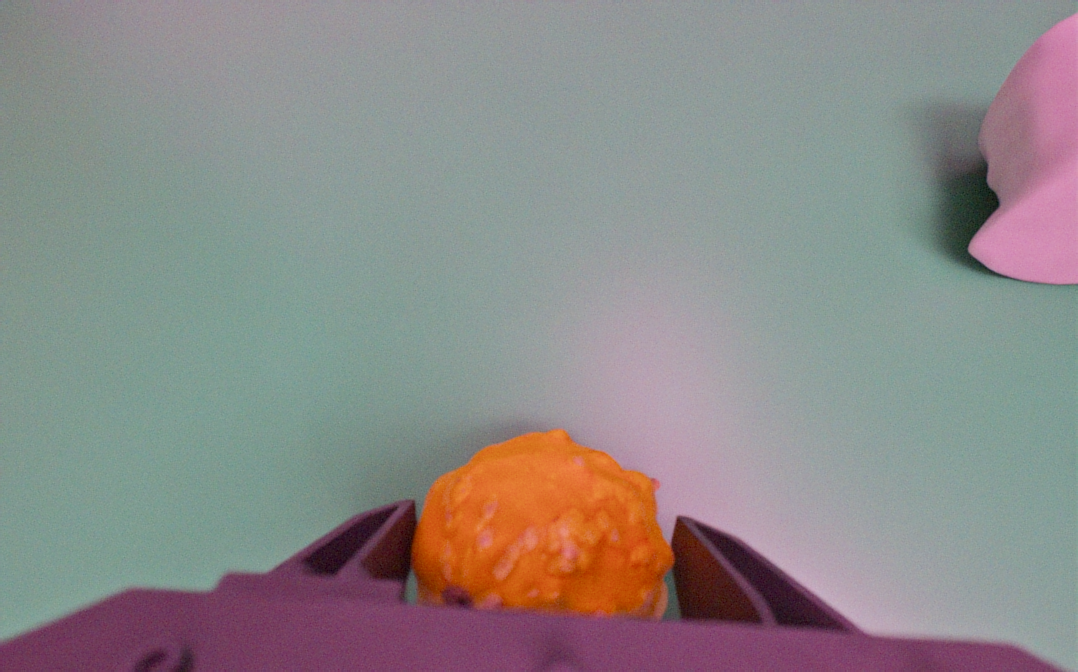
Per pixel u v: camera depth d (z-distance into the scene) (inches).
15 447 7.90
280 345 8.03
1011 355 6.21
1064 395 5.91
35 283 9.62
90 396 8.14
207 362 8.10
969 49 8.70
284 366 7.83
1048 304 6.43
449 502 3.86
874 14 9.49
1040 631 4.95
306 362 7.80
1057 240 5.81
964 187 7.43
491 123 9.74
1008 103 6.40
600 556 3.68
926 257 7.00
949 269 6.86
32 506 7.36
